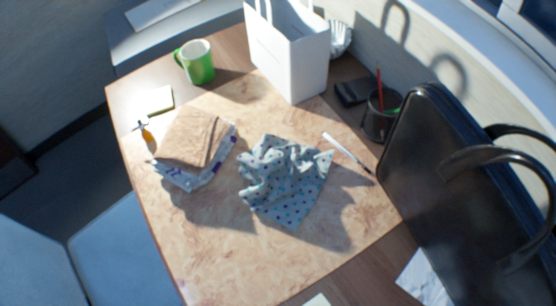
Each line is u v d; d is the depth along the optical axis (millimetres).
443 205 415
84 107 1604
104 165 1545
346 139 677
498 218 309
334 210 591
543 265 242
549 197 206
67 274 714
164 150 600
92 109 1646
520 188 294
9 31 963
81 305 671
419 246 537
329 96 747
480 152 301
